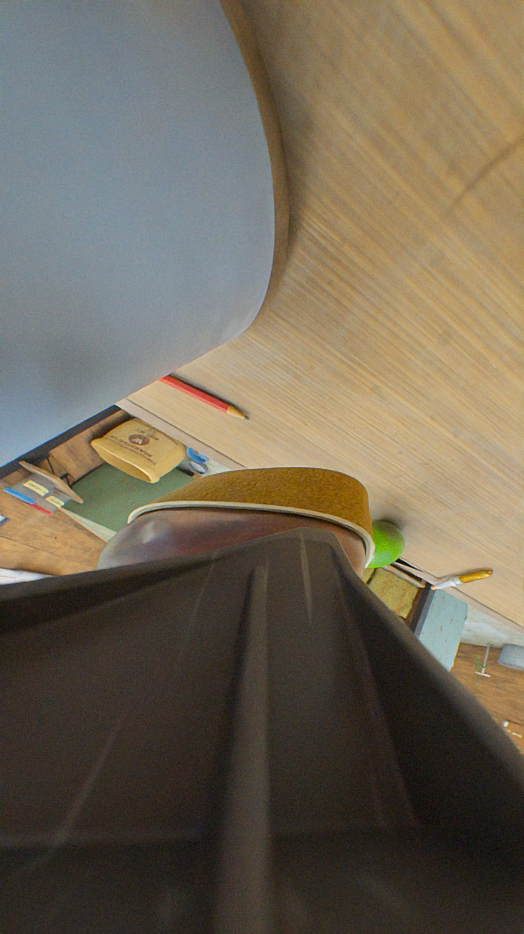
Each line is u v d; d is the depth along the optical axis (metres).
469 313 0.092
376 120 0.066
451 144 0.065
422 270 0.087
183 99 0.051
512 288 0.083
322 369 0.129
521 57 0.054
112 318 0.058
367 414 0.142
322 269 0.096
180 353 0.084
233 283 0.080
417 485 0.176
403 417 0.136
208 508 0.094
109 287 0.054
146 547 0.077
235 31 0.056
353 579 0.052
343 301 0.102
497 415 0.118
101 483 1.496
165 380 0.169
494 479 0.149
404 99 0.063
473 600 0.312
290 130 0.072
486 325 0.093
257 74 0.061
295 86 0.066
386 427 0.145
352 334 0.111
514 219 0.072
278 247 0.086
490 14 0.052
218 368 0.152
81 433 1.249
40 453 1.141
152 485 1.604
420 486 0.176
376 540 0.196
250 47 0.059
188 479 1.703
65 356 0.055
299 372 0.135
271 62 0.065
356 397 0.136
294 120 0.071
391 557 0.209
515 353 0.097
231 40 0.056
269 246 0.082
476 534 0.200
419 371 0.114
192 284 0.069
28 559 1.612
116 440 1.309
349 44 0.059
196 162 0.056
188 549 0.073
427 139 0.066
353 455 0.174
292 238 0.091
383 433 0.149
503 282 0.082
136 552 0.076
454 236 0.078
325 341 0.117
